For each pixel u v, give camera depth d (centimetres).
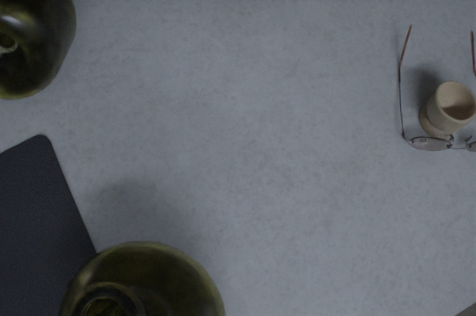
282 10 54.1
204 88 49.9
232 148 47.5
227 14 53.5
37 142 46.7
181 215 44.8
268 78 50.6
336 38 52.9
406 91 50.8
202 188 45.9
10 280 41.5
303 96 50.0
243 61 51.3
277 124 48.7
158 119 48.4
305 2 54.7
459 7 55.9
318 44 52.5
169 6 53.7
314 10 54.3
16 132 47.2
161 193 45.5
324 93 50.2
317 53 52.1
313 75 51.0
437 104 44.7
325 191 46.3
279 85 50.3
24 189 44.8
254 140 47.9
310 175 46.8
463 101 46.9
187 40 52.0
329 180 46.7
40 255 42.5
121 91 49.4
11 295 41.0
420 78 51.5
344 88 50.6
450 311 42.3
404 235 44.9
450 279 43.4
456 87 46.5
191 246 43.8
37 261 42.3
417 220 45.5
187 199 45.4
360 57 52.1
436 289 43.0
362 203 46.0
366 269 43.6
